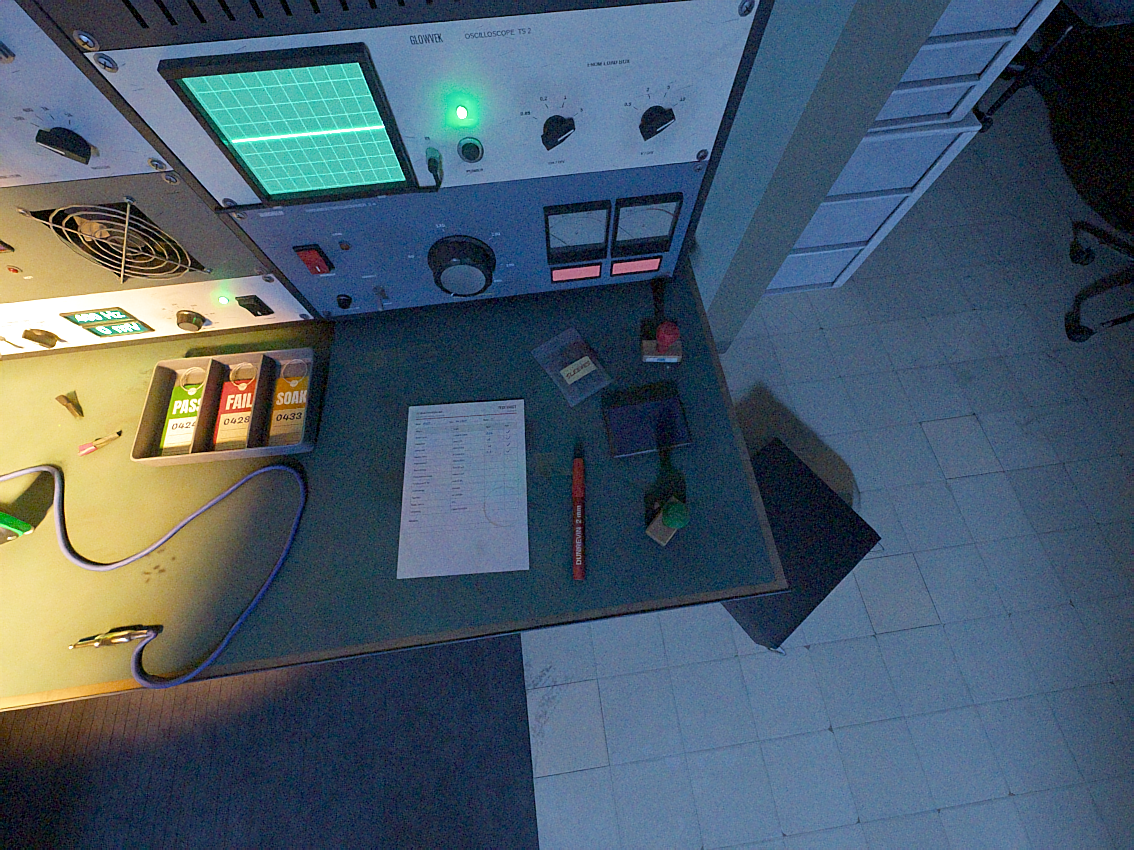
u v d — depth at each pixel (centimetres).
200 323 55.2
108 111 33.5
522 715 116.8
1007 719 116.3
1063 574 129.5
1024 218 179.8
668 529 48.8
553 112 38.1
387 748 114.2
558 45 33.5
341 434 55.0
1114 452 143.1
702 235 100.7
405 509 51.4
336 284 53.7
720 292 122.3
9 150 35.0
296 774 112.3
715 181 87.2
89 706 118.0
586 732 115.7
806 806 109.8
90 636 46.8
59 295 49.4
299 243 47.3
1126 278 168.5
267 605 47.8
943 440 144.9
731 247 105.8
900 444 144.5
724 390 57.2
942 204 182.7
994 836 107.5
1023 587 128.3
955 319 162.1
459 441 54.4
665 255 57.0
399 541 50.1
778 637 111.9
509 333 60.3
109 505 51.9
